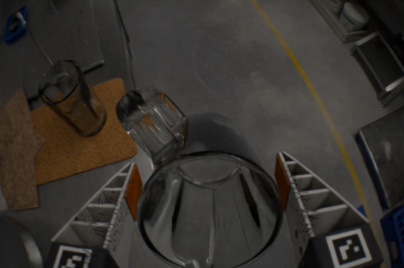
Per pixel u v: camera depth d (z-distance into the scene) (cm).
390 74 140.3
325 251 9.1
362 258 8.3
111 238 10.9
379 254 8.2
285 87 148.1
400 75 155.0
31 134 48.7
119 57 56.8
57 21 60.6
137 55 156.7
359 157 132.7
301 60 155.4
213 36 161.5
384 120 130.1
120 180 15.2
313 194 12.2
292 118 141.2
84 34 57.8
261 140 136.8
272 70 152.2
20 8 65.5
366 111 143.2
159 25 165.7
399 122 129.8
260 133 138.2
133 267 41.3
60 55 55.7
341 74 152.5
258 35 162.2
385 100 138.6
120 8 174.1
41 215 44.0
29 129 48.9
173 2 174.4
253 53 156.6
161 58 155.4
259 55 156.1
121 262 11.5
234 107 143.4
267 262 114.7
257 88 147.7
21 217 43.5
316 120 140.8
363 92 148.1
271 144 136.0
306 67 153.6
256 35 162.1
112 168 47.8
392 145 124.5
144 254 42.3
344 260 8.4
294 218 12.4
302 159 133.0
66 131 50.0
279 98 145.5
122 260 11.7
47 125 50.5
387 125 129.0
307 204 12.6
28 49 57.5
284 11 171.9
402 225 103.8
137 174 16.0
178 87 148.0
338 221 11.5
